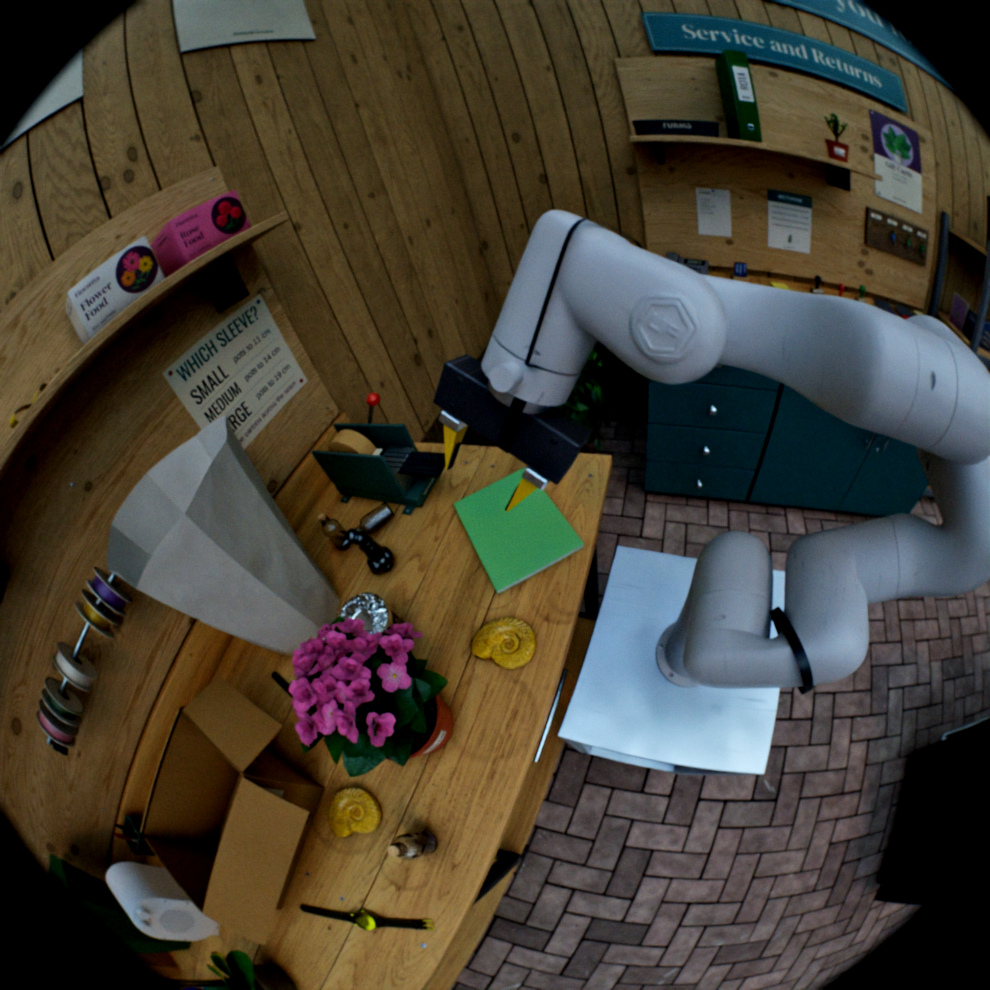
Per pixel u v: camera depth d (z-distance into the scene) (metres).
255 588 0.453
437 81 0.991
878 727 0.675
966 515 0.125
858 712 0.768
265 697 0.557
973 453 0.100
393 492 0.789
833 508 1.282
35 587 0.249
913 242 0.631
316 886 0.293
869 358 0.137
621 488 1.833
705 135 0.734
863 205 0.705
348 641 0.358
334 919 0.247
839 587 0.229
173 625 0.544
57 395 0.257
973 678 0.447
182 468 0.519
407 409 1.297
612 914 0.603
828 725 0.804
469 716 0.487
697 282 0.169
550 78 0.898
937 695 0.564
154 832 0.215
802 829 0.575
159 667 0.494
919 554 0.178
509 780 0.409
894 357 0.123
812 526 1.365
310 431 0.894
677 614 0.604
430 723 0.405
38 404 0.206
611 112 0.954
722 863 0.623
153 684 0.471
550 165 1.224
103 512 0.410
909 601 0.912
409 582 0.677
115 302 0.307
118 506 0.441
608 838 0.831
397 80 0.837
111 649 0.393
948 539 0.146
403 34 0.736
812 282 1.117
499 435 0.314
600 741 0.494
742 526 1.496
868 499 1.149
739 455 1.327
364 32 0.589
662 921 0.524
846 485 1.168
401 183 1.043
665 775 0.937
